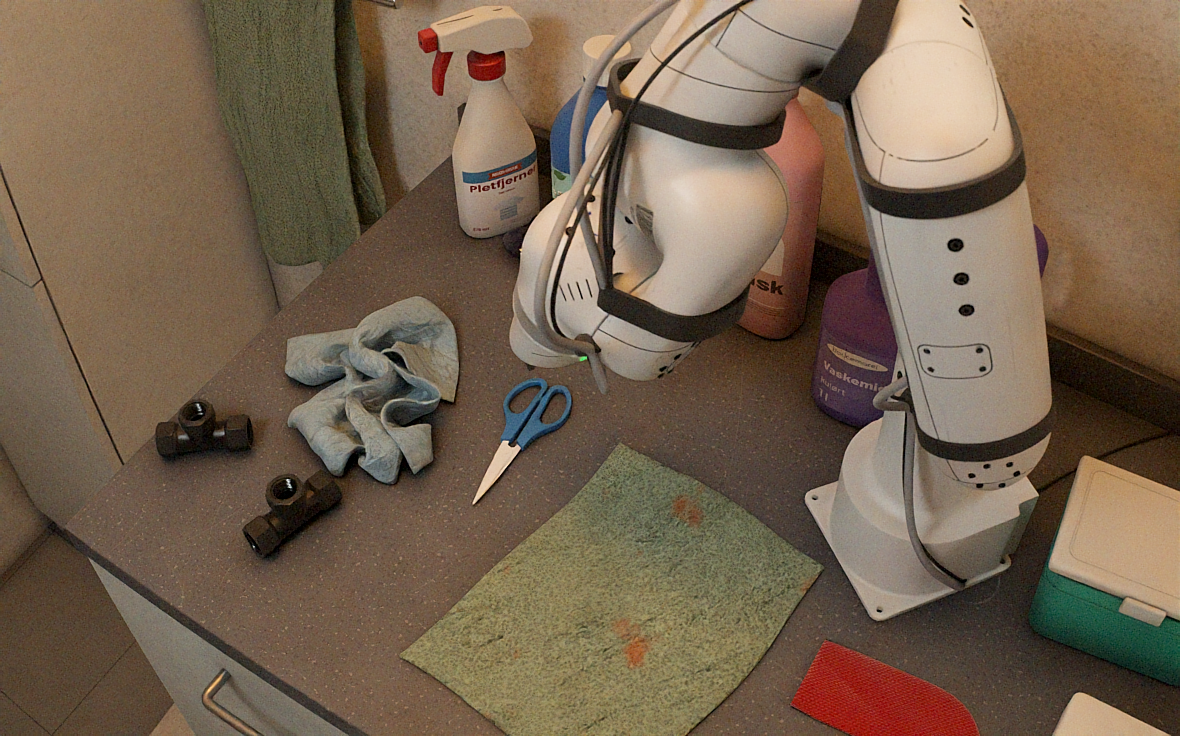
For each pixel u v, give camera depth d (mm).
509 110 1104
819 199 993
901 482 852
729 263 669
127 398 1559
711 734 843
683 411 1042
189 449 1014
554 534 959
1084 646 858
